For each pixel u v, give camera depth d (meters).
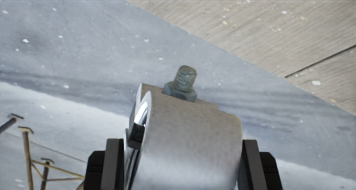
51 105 2.899
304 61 0.535
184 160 0.265
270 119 2.608
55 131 3.176
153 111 0.271
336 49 0.511
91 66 2.490
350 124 2.515
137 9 2.078
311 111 2.479
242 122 2.682
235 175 0.268
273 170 0.269
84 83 2.635
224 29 0.515
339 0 0.455
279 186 0.259
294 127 2.632
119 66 2.447
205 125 0.275
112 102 2.748
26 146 3.210
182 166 0.264
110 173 0.258
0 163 3.806
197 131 0.271
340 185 3.103
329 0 0.457
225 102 2.548
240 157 0.271
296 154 2.872
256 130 2.727
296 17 0.482
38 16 2.232
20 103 2.945
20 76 2.690
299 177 3.111
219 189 0.266
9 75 2.701
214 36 0.527
